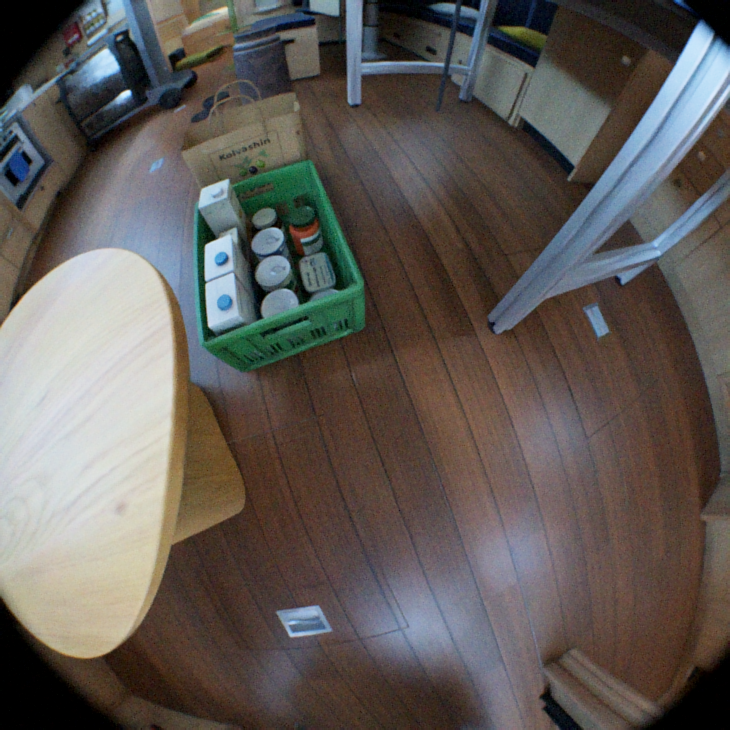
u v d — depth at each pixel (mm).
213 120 496
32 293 178
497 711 295
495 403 603
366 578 476
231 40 1678
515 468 560
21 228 522
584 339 666
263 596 441
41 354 156
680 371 660
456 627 434
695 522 476
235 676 327
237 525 492
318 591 458
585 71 475
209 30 1367
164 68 881
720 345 541
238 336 431
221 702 261
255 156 548
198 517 325
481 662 388
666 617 337
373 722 294
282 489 527
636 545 480
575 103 620
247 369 575
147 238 709
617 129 585
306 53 943
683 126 90
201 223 520
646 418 603
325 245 690
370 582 473
